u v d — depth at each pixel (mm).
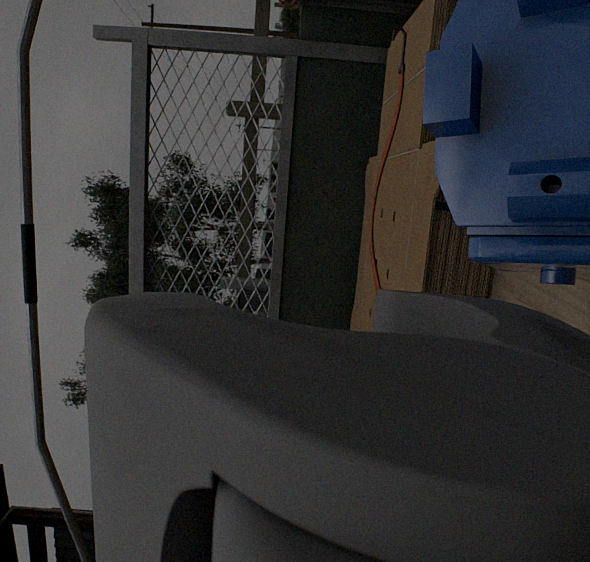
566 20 253
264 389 53
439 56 266
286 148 1151
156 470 64
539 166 239
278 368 60
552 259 259
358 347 70
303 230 1204
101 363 75
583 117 247
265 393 52
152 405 62
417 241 680
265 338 70
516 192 240
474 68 261
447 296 117
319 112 1140
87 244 47334
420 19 732
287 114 1133
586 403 56
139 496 69
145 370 62
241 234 2829
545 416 52
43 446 711
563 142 252
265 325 76
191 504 67
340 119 1146
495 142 273
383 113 981
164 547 66
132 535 72
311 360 63
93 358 80
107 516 82
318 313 1254
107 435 76
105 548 86
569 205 230
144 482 67
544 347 76
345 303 1251
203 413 54
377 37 1105
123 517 75
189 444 57
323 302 1248
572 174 225
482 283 654
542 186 241
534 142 261
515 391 58
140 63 1095
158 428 62
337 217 1199
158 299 103
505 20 272
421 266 652
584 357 72
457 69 260
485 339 95
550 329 87
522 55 266
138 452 67
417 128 716
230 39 1090
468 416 50
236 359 61
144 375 63
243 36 1090
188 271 49746
